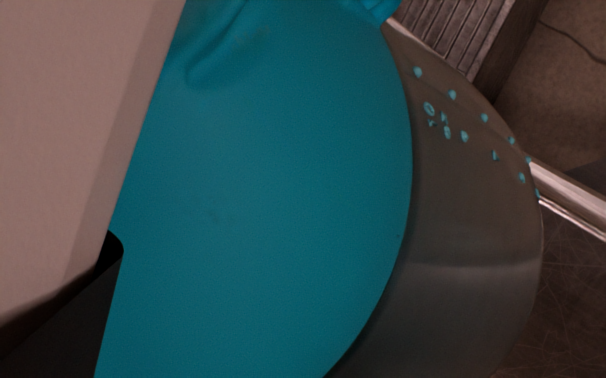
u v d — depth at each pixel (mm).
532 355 353
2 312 57
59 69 53
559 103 1191
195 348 93
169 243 88
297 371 100
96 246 65
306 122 90
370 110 97
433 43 1142
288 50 90
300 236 92
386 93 101
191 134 86
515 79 1211
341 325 100
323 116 92
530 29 1181
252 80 87
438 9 1110
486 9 1087
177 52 83
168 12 61
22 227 56
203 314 91
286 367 98
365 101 97
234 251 90
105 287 66
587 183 519
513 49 1165
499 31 1081
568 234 344
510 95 1216
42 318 61
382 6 106
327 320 98
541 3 1161
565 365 348
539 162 378
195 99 85
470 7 1094
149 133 86
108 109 59
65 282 62
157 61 63
